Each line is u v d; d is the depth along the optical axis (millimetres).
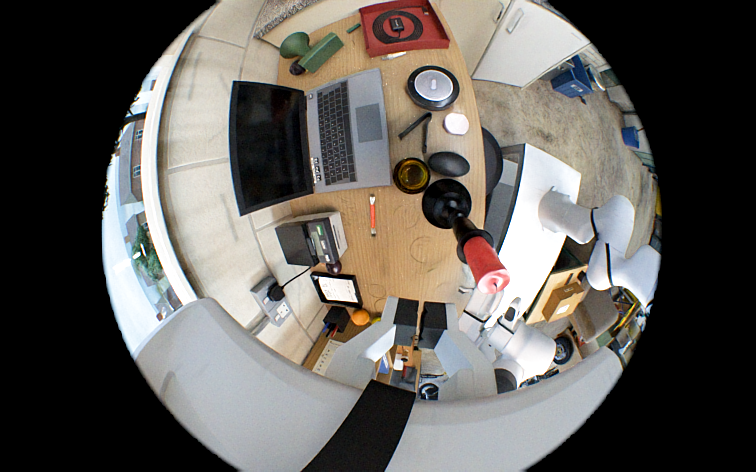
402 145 359
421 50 236
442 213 327
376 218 447
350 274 548
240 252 323
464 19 170
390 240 461
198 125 149
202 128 164
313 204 479
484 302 306
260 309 356
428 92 265
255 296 331
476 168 334
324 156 393
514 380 133
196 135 154
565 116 478
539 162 355
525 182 401
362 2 137
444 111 301
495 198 758
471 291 348
